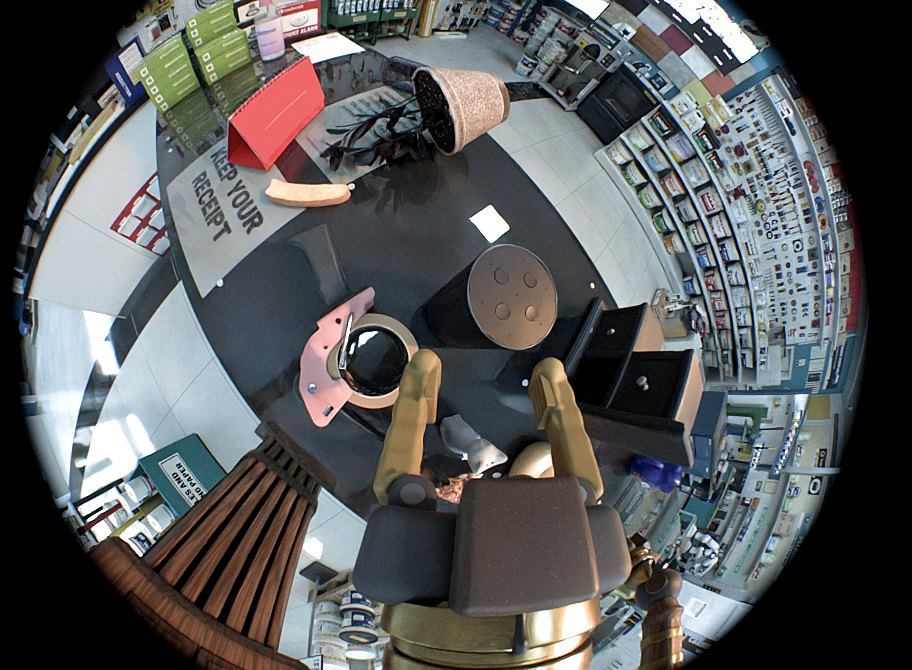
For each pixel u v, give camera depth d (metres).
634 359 0.259
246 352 0.257
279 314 0.277
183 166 0.234
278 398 0.262
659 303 1.940
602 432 0.257
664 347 2.079
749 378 1.502
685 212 1.652
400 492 0.073
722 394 1.260
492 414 0.337
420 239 0.342
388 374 0.306
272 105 0.210
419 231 0.343
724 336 1.819
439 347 0.329
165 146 0.212
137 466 0.335
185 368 0.923
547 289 0.199
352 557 1.018
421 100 0.303
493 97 0.245
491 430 0.333
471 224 0.367
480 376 0.339
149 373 0.801
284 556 0.245
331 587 0.851
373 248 0.322
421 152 0.309
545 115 2.039
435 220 0.352
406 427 0.106
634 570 0.131
